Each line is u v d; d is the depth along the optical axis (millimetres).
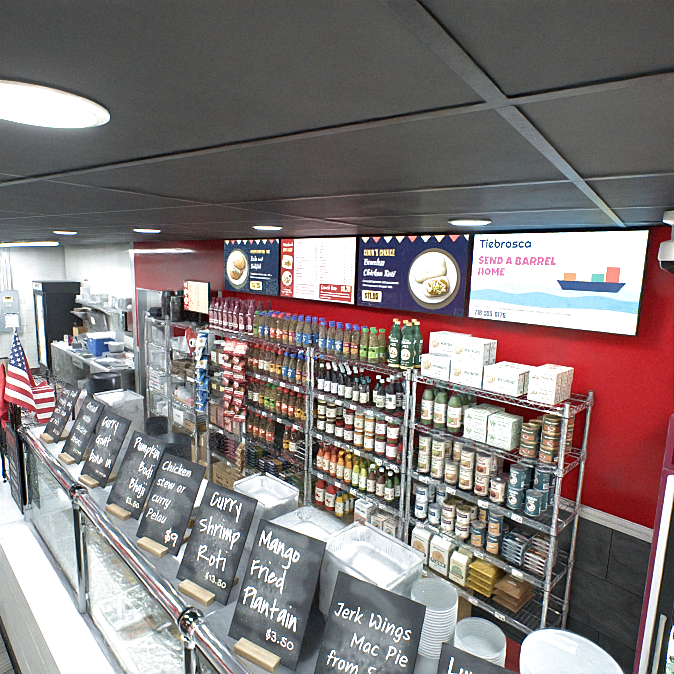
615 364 2385
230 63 492
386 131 733
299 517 1609
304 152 889
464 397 2762
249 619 1300
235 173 1126
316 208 1819
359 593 1124
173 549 1667
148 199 1678
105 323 8468
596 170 980
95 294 8960
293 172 1093
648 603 1852
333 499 3542
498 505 2758
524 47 441
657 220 1922
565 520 2394
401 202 1574
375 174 1089
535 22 395
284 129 736
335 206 1737
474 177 1092
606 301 2307
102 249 8480
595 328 2353
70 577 2392
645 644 1873
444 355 2801
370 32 418
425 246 3021
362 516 3308
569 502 2599
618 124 667
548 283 2496
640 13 377
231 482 4564
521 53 453
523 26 402
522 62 473
